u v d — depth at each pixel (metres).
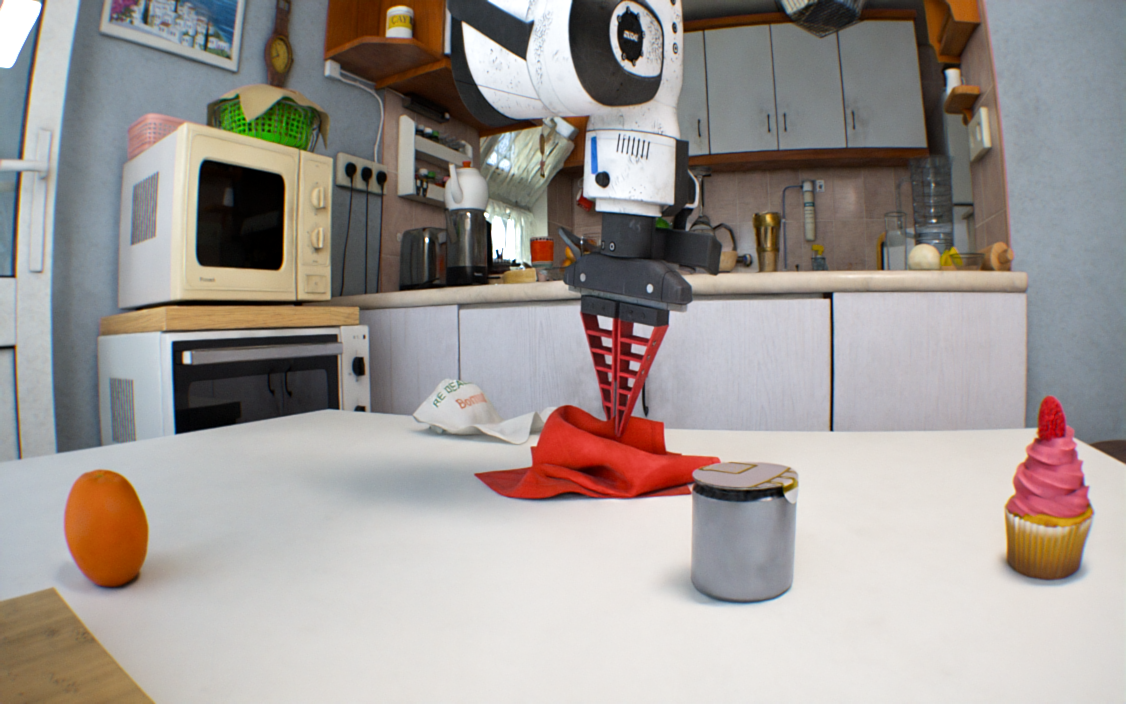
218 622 0.261
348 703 0.215
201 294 1.029
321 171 1.348
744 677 0.236
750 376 1.307
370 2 2.029
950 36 1.387
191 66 1.336
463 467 0.648
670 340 1.374
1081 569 0.252
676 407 1.372
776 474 0.326
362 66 1.945
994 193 1.296
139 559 0.280
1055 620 0.214
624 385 0.588
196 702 0.191
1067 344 1.139
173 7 1.239
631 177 0.521
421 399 1.638
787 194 3.524
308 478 0.579
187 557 0.337
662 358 1.382
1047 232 1.154
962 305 1.119
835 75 3.076
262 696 0.207
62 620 0.183
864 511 0.435
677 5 0.521
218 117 1.297
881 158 3.010
